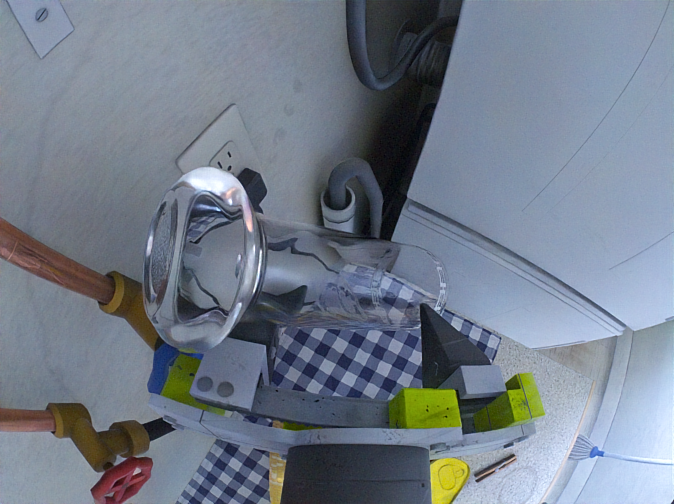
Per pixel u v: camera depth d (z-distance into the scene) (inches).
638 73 3.33
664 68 2.20
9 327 2.98
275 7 6.48
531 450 9.97
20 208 2.94
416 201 17.61
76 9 2.06
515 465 9.76
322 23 8.91
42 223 3.59
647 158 5.07
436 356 4.94
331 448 2.60
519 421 2.90
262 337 4.45
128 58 3.84
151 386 4.04
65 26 2.06
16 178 2.65
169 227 3.04
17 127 2.27
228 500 10.09
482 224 15.53
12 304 3.07
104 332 6.31
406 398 3.08
